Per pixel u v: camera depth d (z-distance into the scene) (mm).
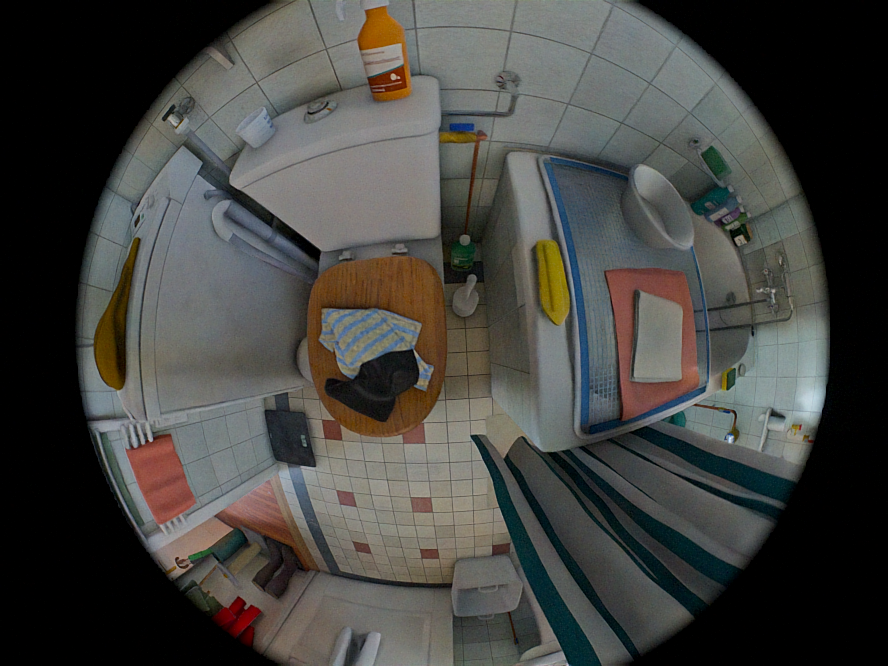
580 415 388
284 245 560
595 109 274
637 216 373
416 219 490
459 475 939
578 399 390
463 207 734
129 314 113
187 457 362
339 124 214
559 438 396
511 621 537
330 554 865
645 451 394
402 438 953
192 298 297
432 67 222
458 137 322
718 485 120
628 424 386
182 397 245
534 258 416
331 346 528
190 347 290
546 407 402
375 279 548
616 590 90
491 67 221
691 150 248
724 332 598
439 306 547
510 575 701
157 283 182
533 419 418
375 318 520
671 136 247
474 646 367
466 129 307
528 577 134
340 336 472
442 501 925
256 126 169
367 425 520
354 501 914
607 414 401
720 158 151
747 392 441
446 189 628
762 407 311
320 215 408
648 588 59
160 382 186
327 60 153
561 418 400
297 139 213
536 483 408
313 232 472
